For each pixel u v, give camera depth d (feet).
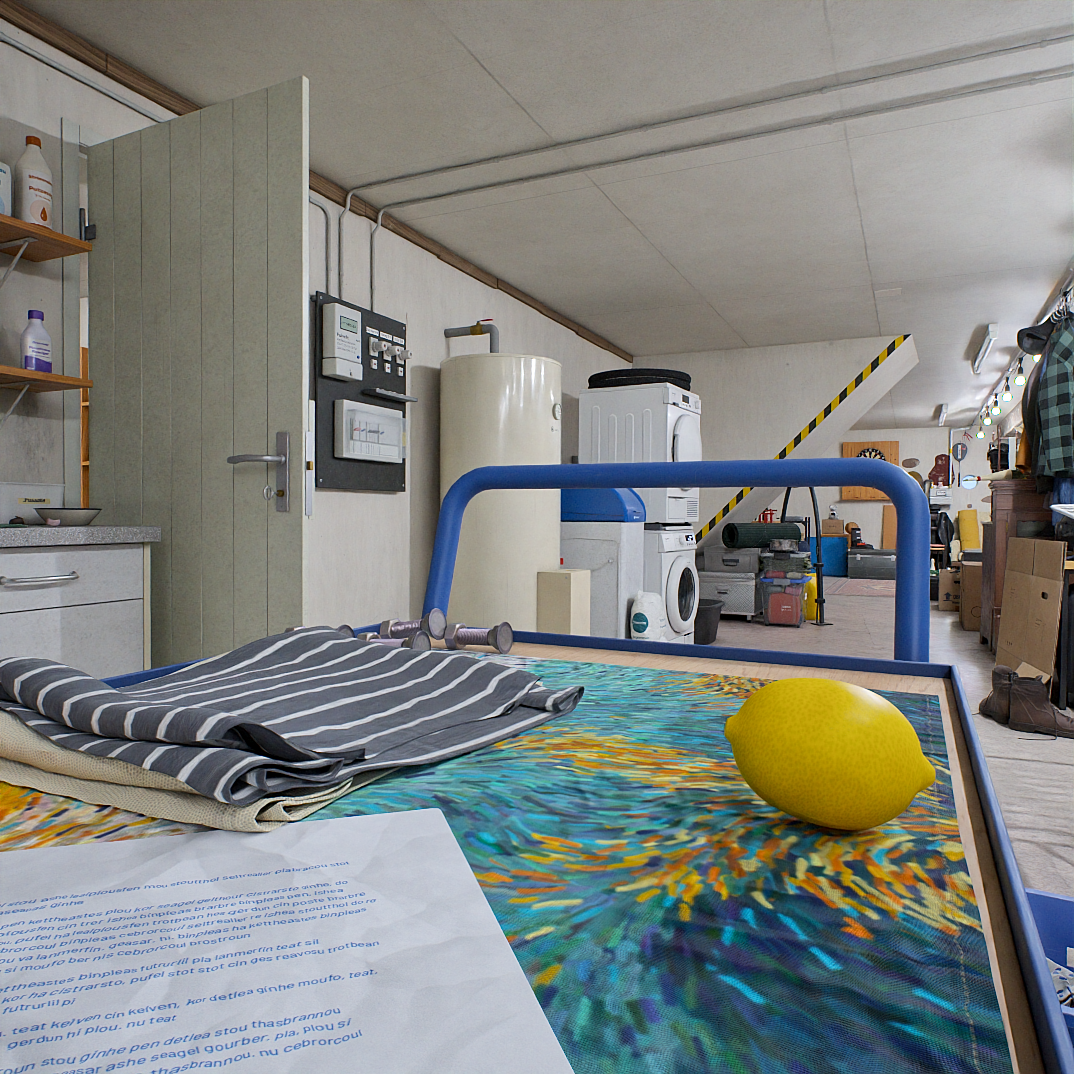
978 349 21.285
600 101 8.635
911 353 21.370
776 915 0.751
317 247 10.676
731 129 9.242
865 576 37.562
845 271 14.577
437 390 13.423
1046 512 15.592
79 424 7.641
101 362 7.586
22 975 0.643
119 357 7.461
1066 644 12.249
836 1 6.930
